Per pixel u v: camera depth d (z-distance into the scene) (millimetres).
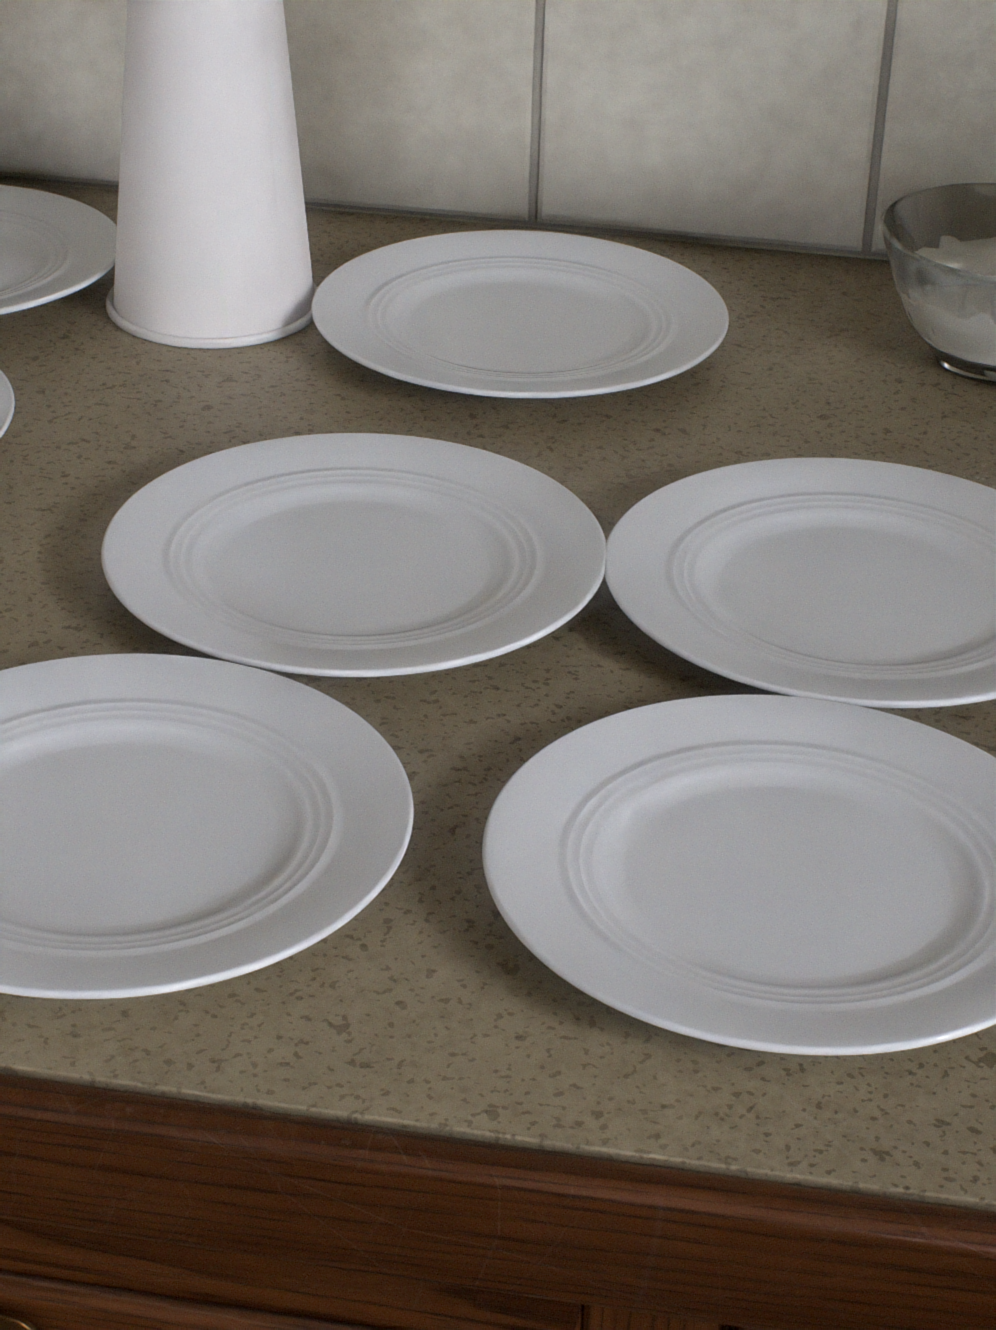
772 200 1115
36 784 737
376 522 883
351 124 1131
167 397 980
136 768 745
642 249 1088
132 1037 649
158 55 975
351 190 1147
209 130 984
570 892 691
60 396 978
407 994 667
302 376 1000
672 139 1109
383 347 1001
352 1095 632
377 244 1123
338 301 1034
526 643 801
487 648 795
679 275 1067
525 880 692
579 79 1102
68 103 1149
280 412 971
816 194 1110
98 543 877
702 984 658
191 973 650
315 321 1013
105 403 974
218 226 1001
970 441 966
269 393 986
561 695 799
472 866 718
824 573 860
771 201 1115
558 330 1031
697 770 748
